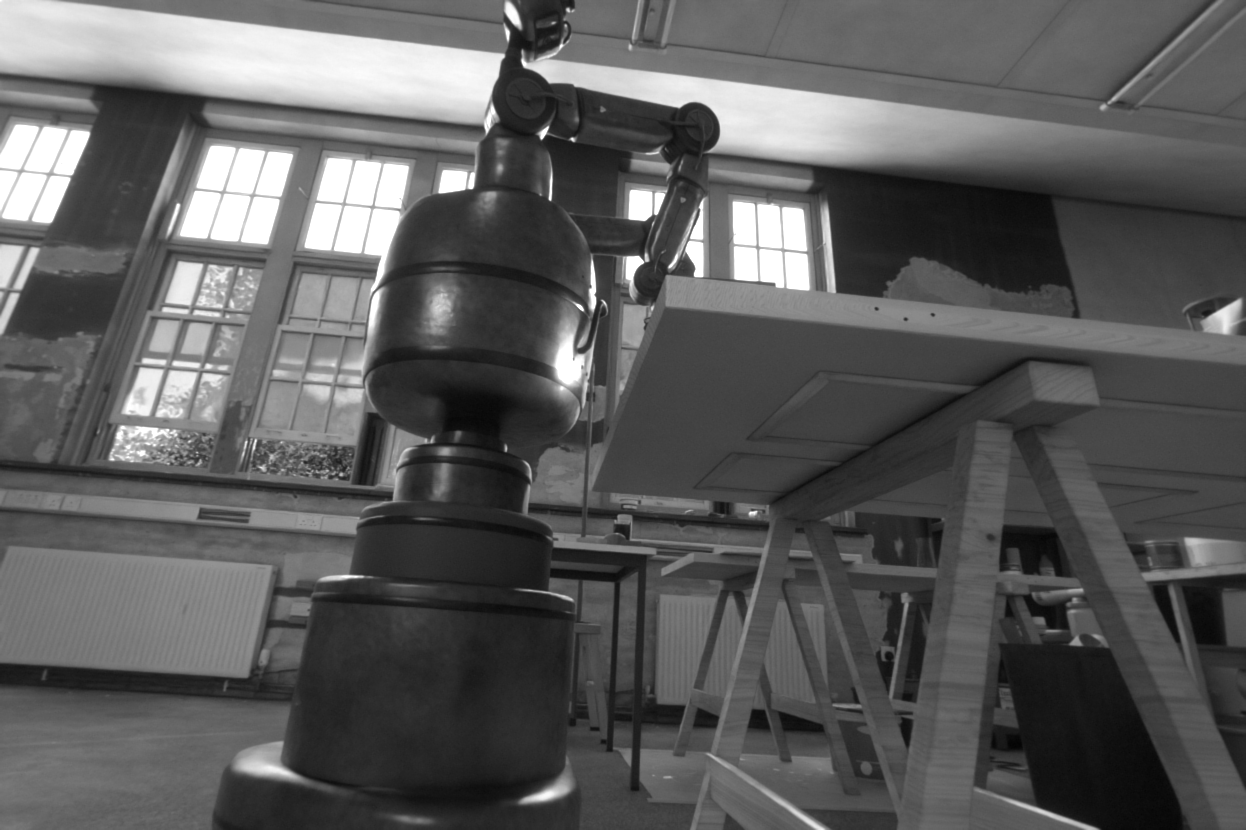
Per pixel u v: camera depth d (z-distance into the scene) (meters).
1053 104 3.218
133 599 3.378
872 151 4.327
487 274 0.940
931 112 3.364
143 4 2.997
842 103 3.372
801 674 3.558
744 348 0.627
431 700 0.732
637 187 4.958
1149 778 1.763
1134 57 2.943
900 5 2.778
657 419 0.841
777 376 0.686
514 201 0.986
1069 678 1.828
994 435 0.636
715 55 3.068
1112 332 0.595
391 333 0.938
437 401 0.950
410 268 0.956
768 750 2.788
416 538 0.839
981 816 0.868
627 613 3.697
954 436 0.702
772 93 3.330
